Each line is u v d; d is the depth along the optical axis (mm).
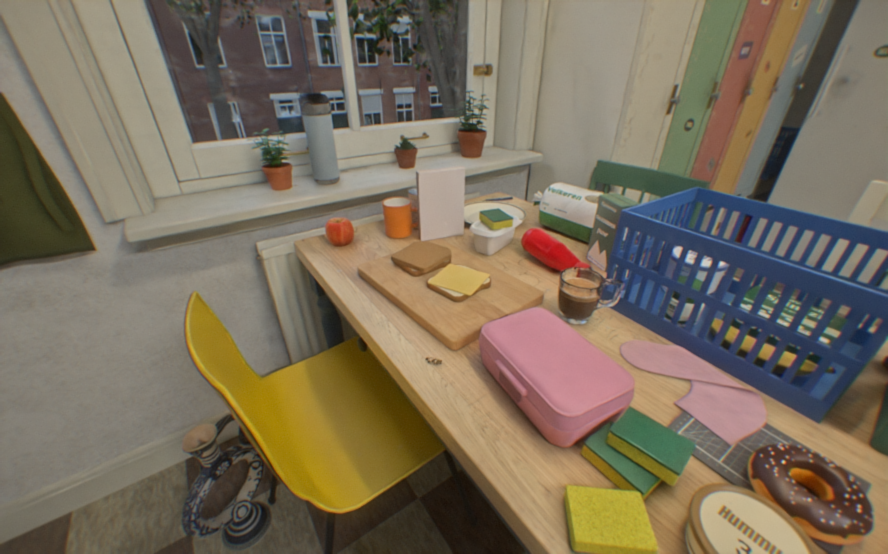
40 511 1096
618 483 435
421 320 695
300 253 999
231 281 1148
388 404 934
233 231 1077
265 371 1350
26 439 1014
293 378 990
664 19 1162
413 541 1070
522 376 499
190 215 938
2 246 807
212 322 777
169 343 1121
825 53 2374
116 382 1082
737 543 347
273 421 855
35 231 816
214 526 967
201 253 1068
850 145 1966
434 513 1136
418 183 959
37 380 972
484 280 776
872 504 418
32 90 763
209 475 924
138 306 1033
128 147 903
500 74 1511
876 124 1873
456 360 623
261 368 1335
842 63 1905
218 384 522
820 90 1996
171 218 920
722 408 527
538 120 1552
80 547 1062
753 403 539
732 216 2426
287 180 1108
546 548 383
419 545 1062
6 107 720
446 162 1408
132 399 1128
